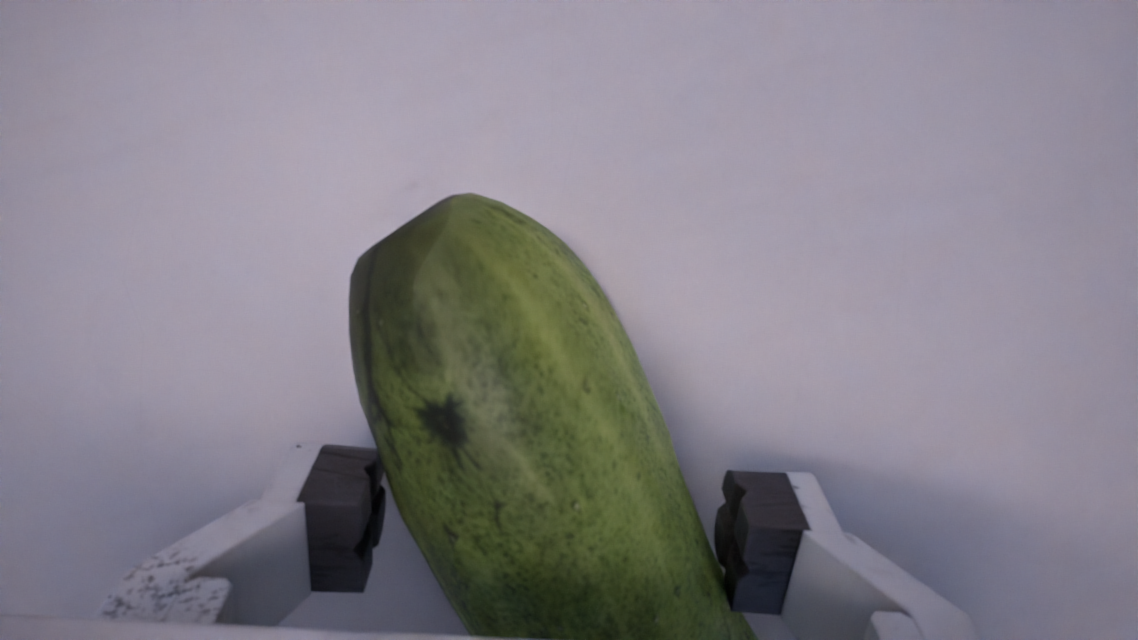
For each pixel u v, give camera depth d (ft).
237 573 0.350
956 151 0.510
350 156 0.495
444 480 0.362
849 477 0.519
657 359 0.509
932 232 0.512
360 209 0.497
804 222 0.509
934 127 0.509
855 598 0.368
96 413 0.497
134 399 0.497
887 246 0.512
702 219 0.506
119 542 0.501
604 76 0.499
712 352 0.511
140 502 0.501
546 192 0.501
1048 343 0.519
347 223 0.497
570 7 0.496
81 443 0.497
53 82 0.485
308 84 0.492
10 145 0.486
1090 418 0.523
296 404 0.501
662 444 0.407
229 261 0.495
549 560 0.360
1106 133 0.514
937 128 0.509
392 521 0.508
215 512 0.503
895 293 0.514
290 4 0.489
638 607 0.374
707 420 0.513
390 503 0.507
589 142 0.501
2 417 0.494
